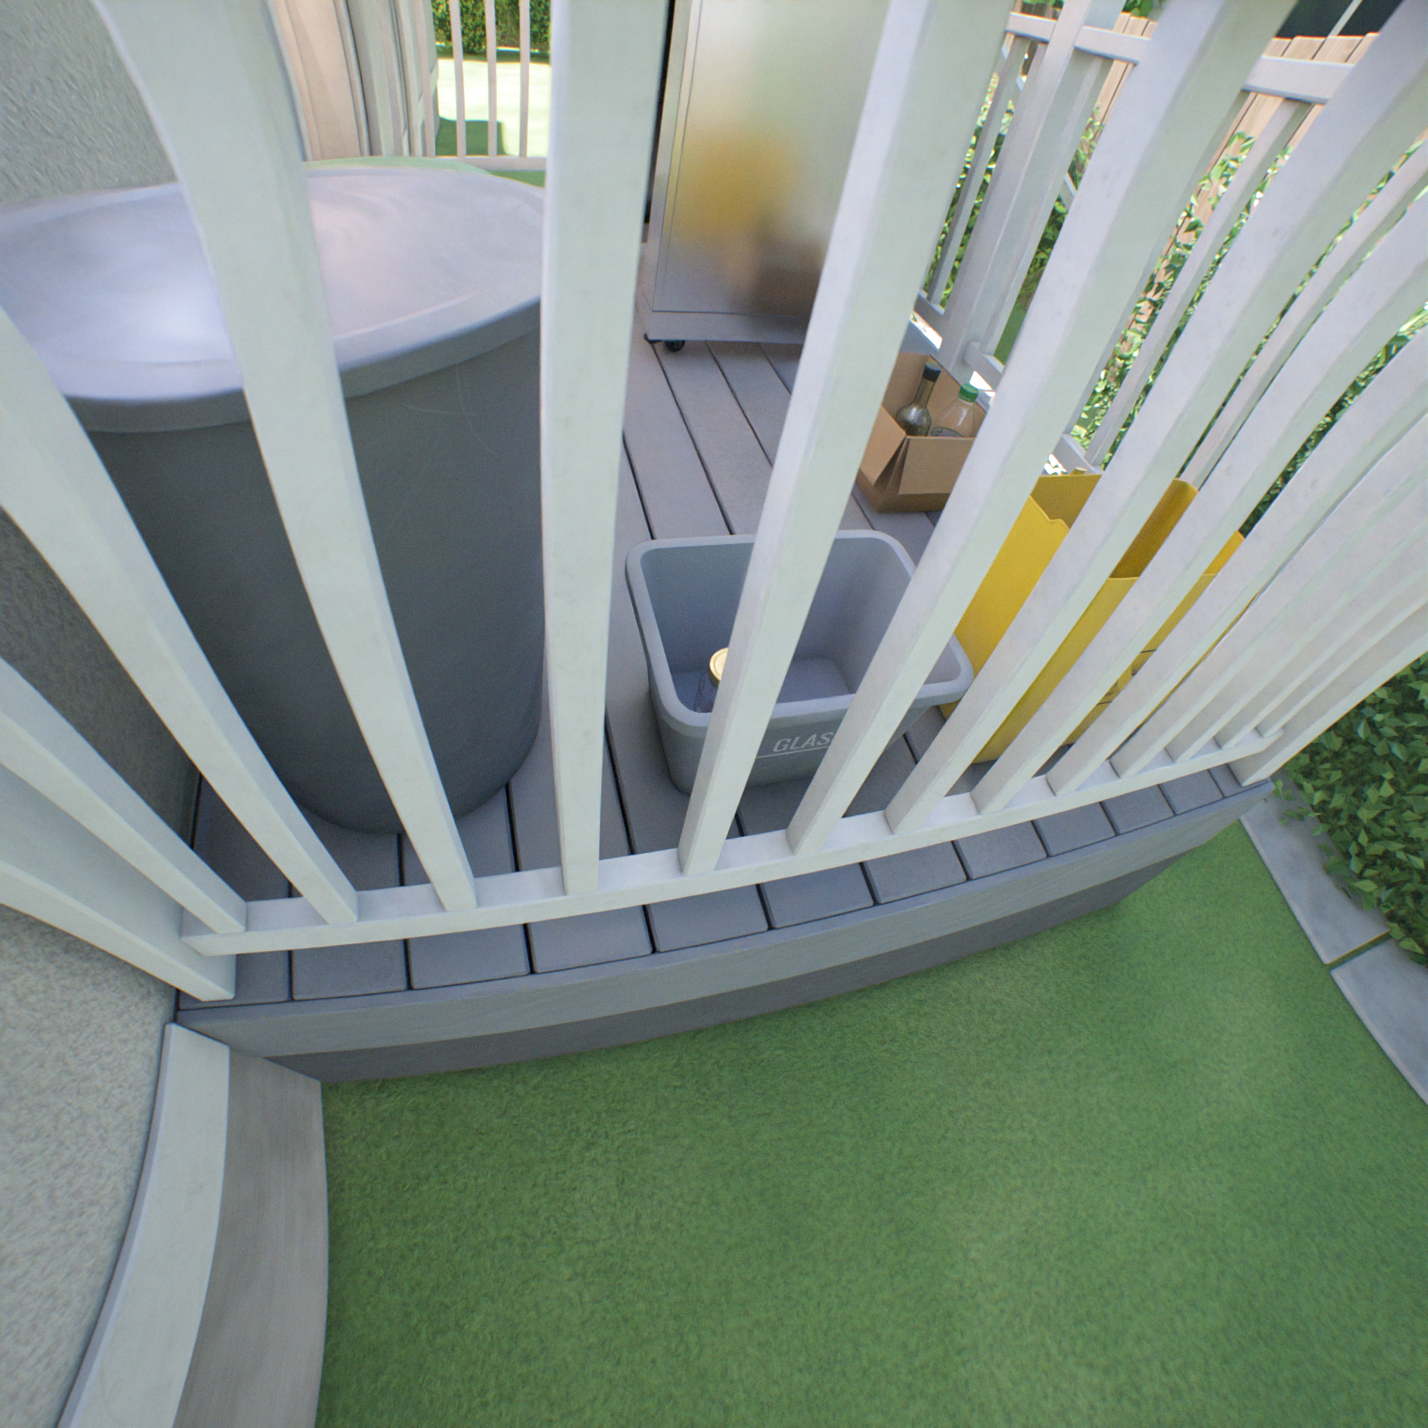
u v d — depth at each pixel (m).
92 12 0.693
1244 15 0.212
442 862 0.589
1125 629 0.599
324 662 0.569
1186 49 0.222
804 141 1.329
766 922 0.887
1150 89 0.237
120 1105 0.550
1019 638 0.570
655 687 0.796
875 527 1.426
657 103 1.856
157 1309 0.545
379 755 0.447
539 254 0.490
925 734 1.112
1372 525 0.557
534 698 0.907
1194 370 0.364
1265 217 0.301
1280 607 0.652
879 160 0.237
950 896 0.945
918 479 1.370
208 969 0.647
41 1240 0.461
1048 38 1.257
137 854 0.464
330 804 0.797
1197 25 0.217
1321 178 0.276
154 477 0.384
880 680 0.555
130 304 0.386
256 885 0.789
